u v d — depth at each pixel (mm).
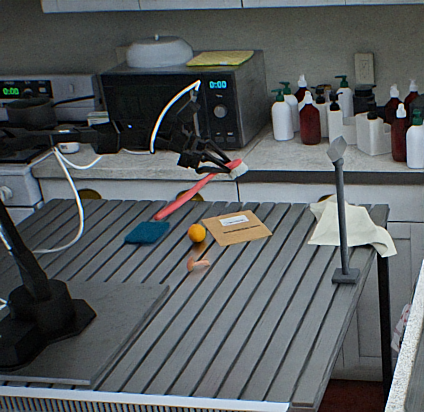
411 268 2874
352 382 3221
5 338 1691
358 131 2894
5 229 1705
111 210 2506
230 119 2903
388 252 2222
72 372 1662
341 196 1907
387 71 3166
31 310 1765
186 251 2203
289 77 3244
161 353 1738
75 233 2349
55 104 3235
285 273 2074
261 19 3156
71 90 3347
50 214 2493
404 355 1690
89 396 1612
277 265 2095
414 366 1642
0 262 2195
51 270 2135
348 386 3198
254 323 1835
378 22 3086
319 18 3117
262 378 1634
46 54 3376
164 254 2190
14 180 2913
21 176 2901
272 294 1965
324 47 3165
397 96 2953
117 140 1791
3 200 2921
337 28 3122
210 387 1615
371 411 3045
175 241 2263
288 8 3119
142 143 1841
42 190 2986
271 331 1798
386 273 2498
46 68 3405
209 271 2099
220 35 3213
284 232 2282
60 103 3234
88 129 1753
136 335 1812
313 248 2177
